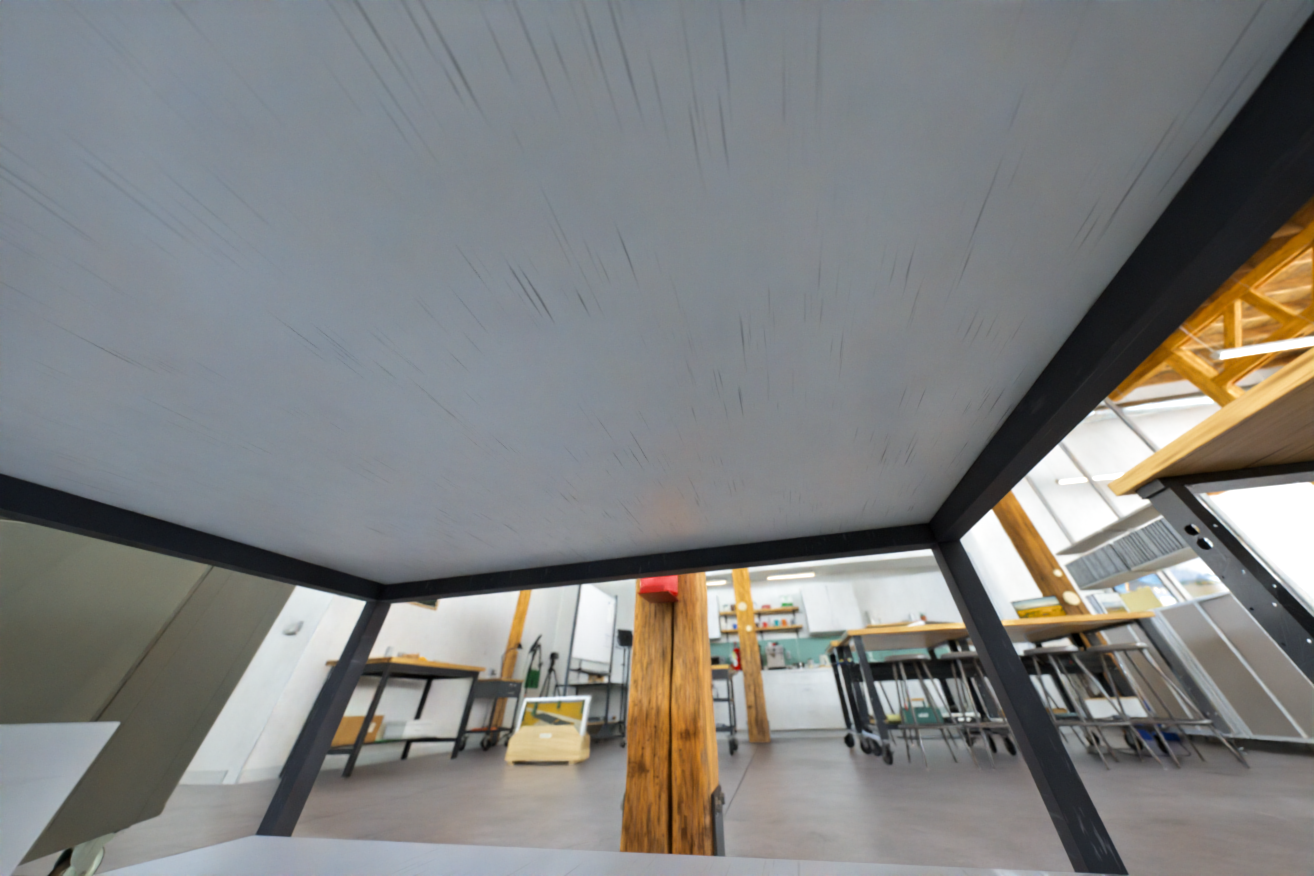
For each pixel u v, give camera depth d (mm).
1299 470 955
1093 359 357
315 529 720
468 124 231
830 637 6401
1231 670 3060
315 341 360
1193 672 3341
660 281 319
